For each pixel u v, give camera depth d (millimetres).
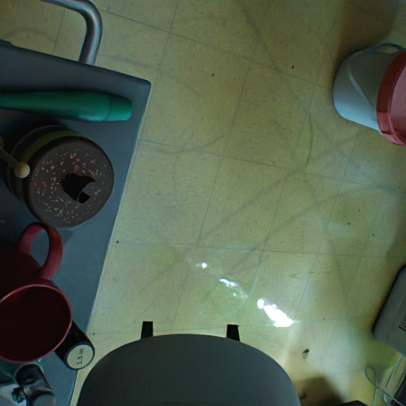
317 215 2082
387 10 1940
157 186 1619
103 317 1664
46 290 543
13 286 461
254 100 1721
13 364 515
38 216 472
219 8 1536
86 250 602
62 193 478
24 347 505
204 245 1802
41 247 569
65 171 473
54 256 485
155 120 1541
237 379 162
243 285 1974
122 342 1740
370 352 2689
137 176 1568
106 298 1647
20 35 1251
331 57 1852
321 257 2184
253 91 1707
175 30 1481
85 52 536
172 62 1510
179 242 1737
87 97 515
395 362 2897
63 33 1309
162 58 1488
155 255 1700
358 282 2402
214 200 1763
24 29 1252
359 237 2291
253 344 2121
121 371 168
